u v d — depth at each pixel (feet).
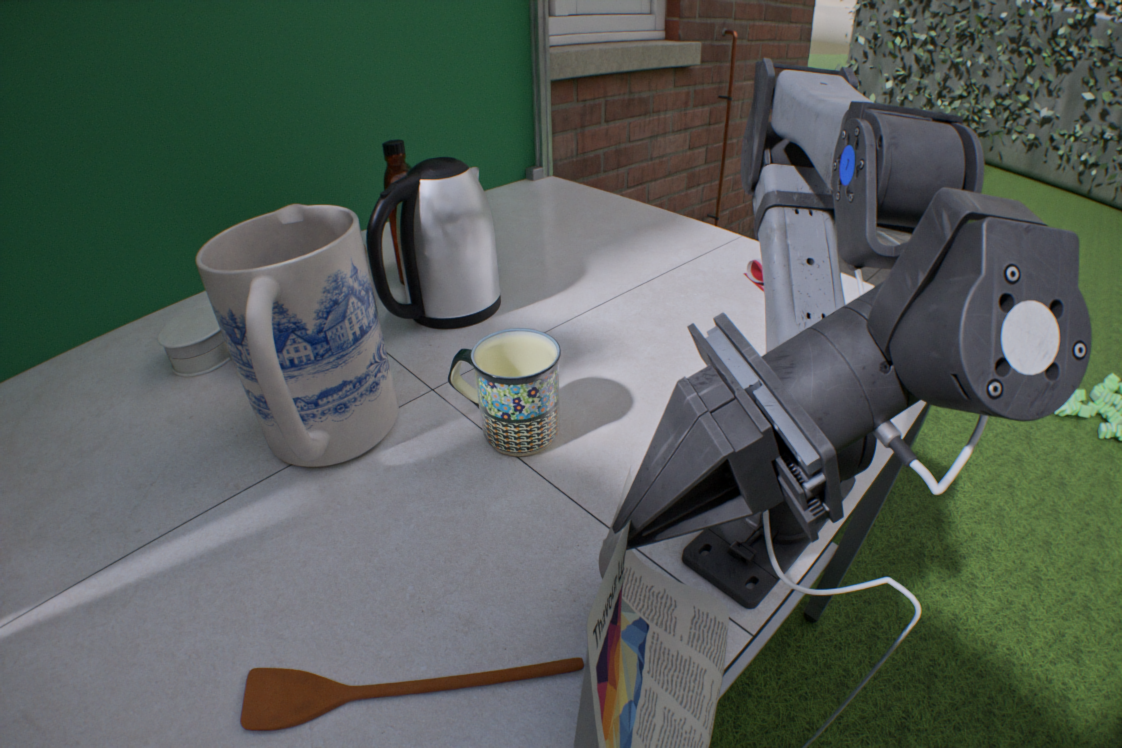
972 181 0.761
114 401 2.119
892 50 15.972
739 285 2.738
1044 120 13.476
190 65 2.316
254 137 2.720
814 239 1.386
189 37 2.246
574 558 1.516
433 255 2.242
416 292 2.357
